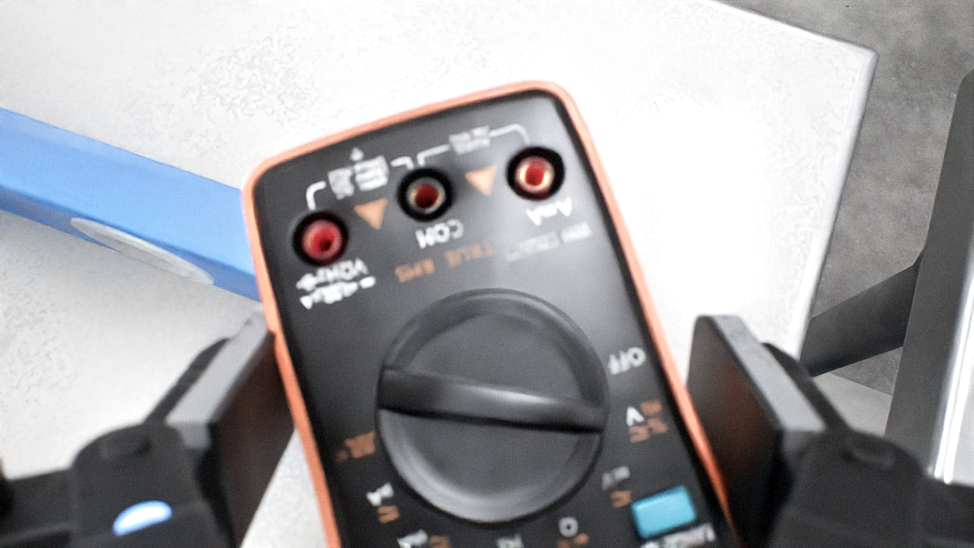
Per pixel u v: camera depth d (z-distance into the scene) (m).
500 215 0.114
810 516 0.070
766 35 0.295
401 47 0.294
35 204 0.224
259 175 0.119
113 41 0.296
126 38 0.296
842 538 0.061
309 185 0.116
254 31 0.297
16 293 0.263
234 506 0.094
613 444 0.104
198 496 0.073
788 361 0.110
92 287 0.263
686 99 0.286
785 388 0.095
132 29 0.298
